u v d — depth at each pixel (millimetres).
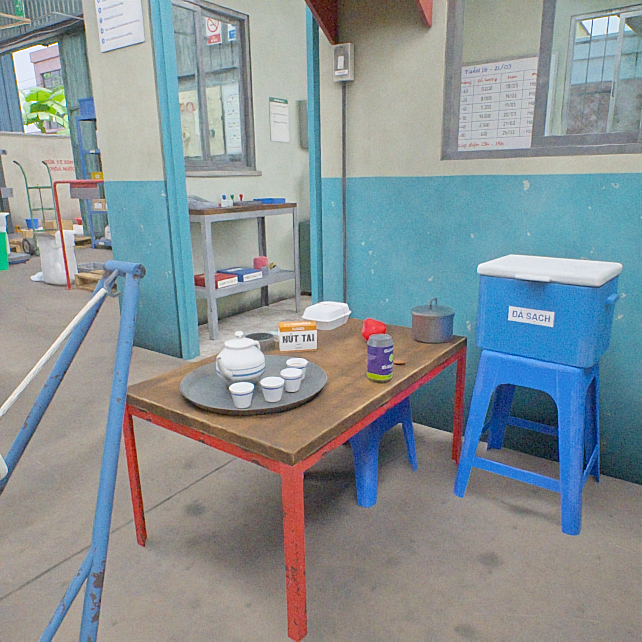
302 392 1275
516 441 1877
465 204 1792
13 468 978
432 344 1630
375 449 1577
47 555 1401
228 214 3168
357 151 1987
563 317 1379
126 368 874
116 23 2600
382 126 1905
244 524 1512
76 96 8370
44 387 965
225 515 1554
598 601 1219
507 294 1462
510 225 1721
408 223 1931
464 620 1173
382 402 1279
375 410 1265
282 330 1559
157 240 2802
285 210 3587
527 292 1425
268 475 1759
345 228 2072
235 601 1238
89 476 1772
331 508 1578
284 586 1280
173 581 1303
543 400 1787
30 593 1273
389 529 1480
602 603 1213
